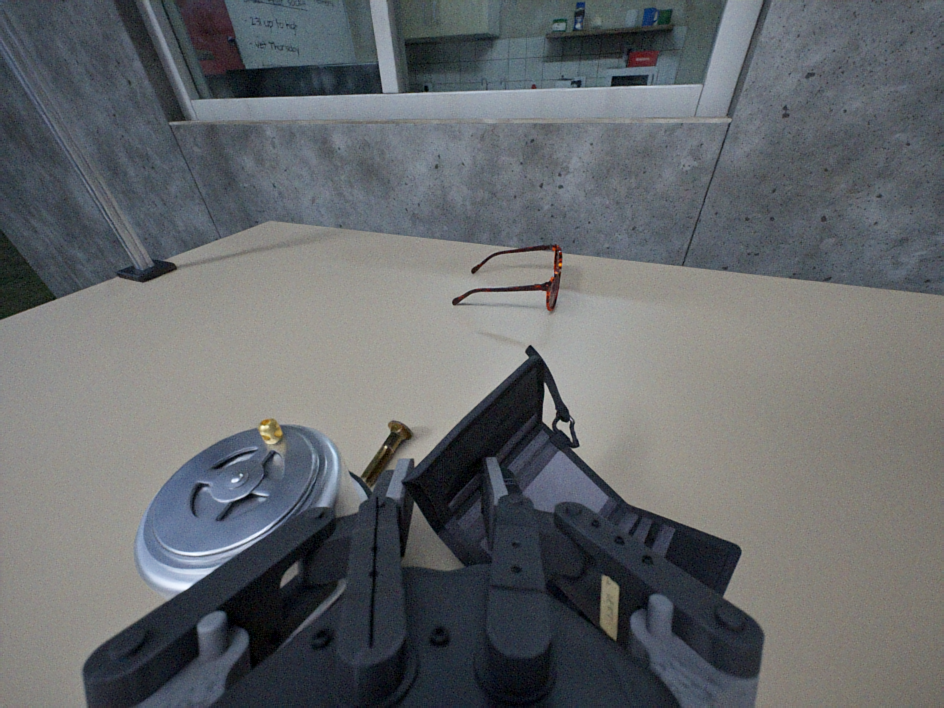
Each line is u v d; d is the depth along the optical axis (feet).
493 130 2.136
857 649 0.620
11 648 0.657
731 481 0.884
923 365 1.208
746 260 2.076
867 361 1.233
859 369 1.202
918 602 0.672
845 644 0.626
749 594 0.691
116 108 2.992
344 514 0.495
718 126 1.788
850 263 1.921
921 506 0.820
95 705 0.207
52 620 0.690
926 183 1.657
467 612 0.260
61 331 1.549
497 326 1.480
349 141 2.474
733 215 1.975
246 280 1.915
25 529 0.838
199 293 1.806
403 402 1.139
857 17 1.457
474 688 0.208
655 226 2.135
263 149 2.740
